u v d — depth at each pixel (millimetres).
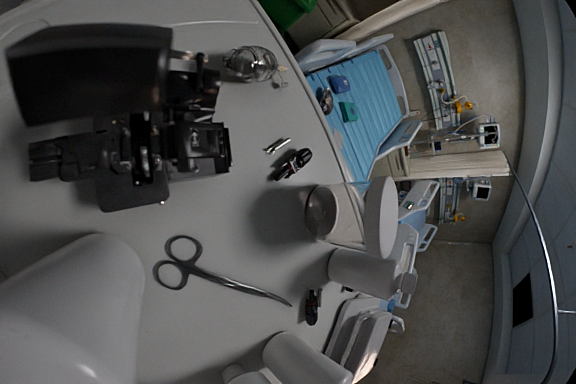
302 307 205
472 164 1234
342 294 280
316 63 722
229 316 137
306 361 125
